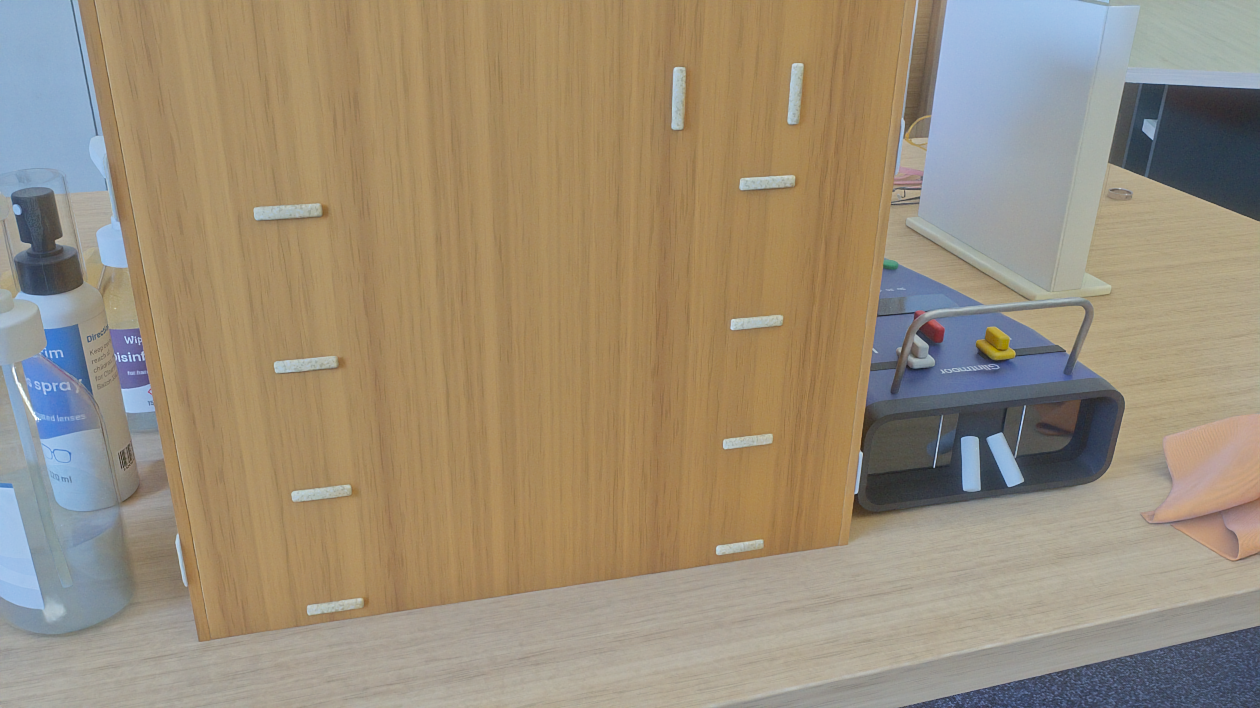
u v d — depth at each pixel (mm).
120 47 363
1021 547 541
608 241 438
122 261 588
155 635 470
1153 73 1610
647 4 403
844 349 490
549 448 472
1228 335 781
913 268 891
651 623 483
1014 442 582
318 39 378
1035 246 837
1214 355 750
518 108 406
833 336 486
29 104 2092
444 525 474
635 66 411
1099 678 1519
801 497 520
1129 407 678
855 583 512
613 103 415
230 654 460
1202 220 1021
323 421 439
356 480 454
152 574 508
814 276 470
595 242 437
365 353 431
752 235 454
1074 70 774
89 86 2110
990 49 862
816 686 452
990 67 865
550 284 440
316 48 379
